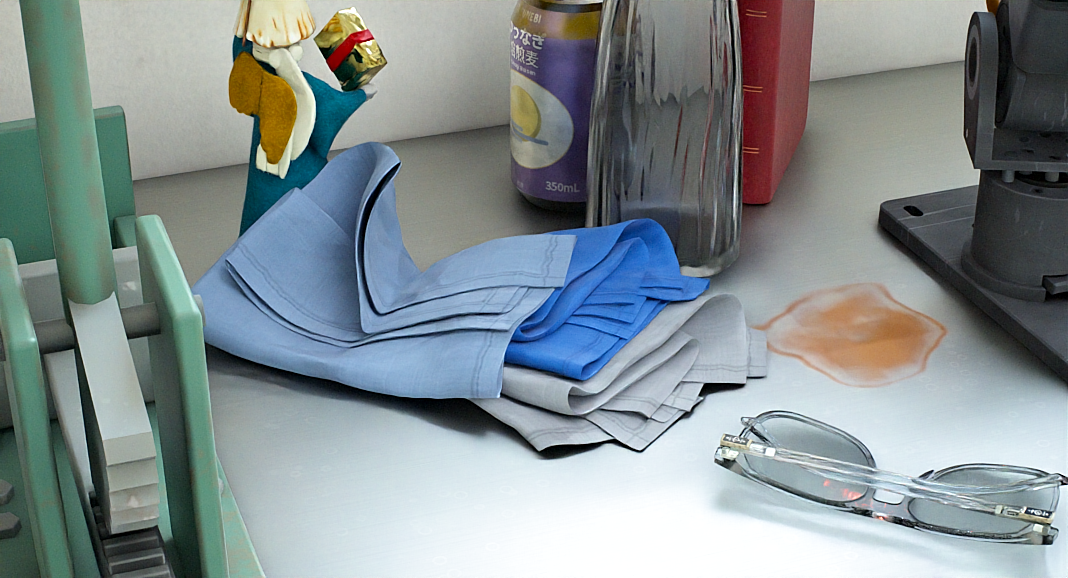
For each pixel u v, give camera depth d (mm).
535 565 743
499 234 994
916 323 910
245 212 925
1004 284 912
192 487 645
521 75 984
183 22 1025
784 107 1026
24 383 602
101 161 922
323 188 912
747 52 983
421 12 1072
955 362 879
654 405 834
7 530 741
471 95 1109
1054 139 913
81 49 611
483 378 828
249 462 806
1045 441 820
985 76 881
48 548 635
